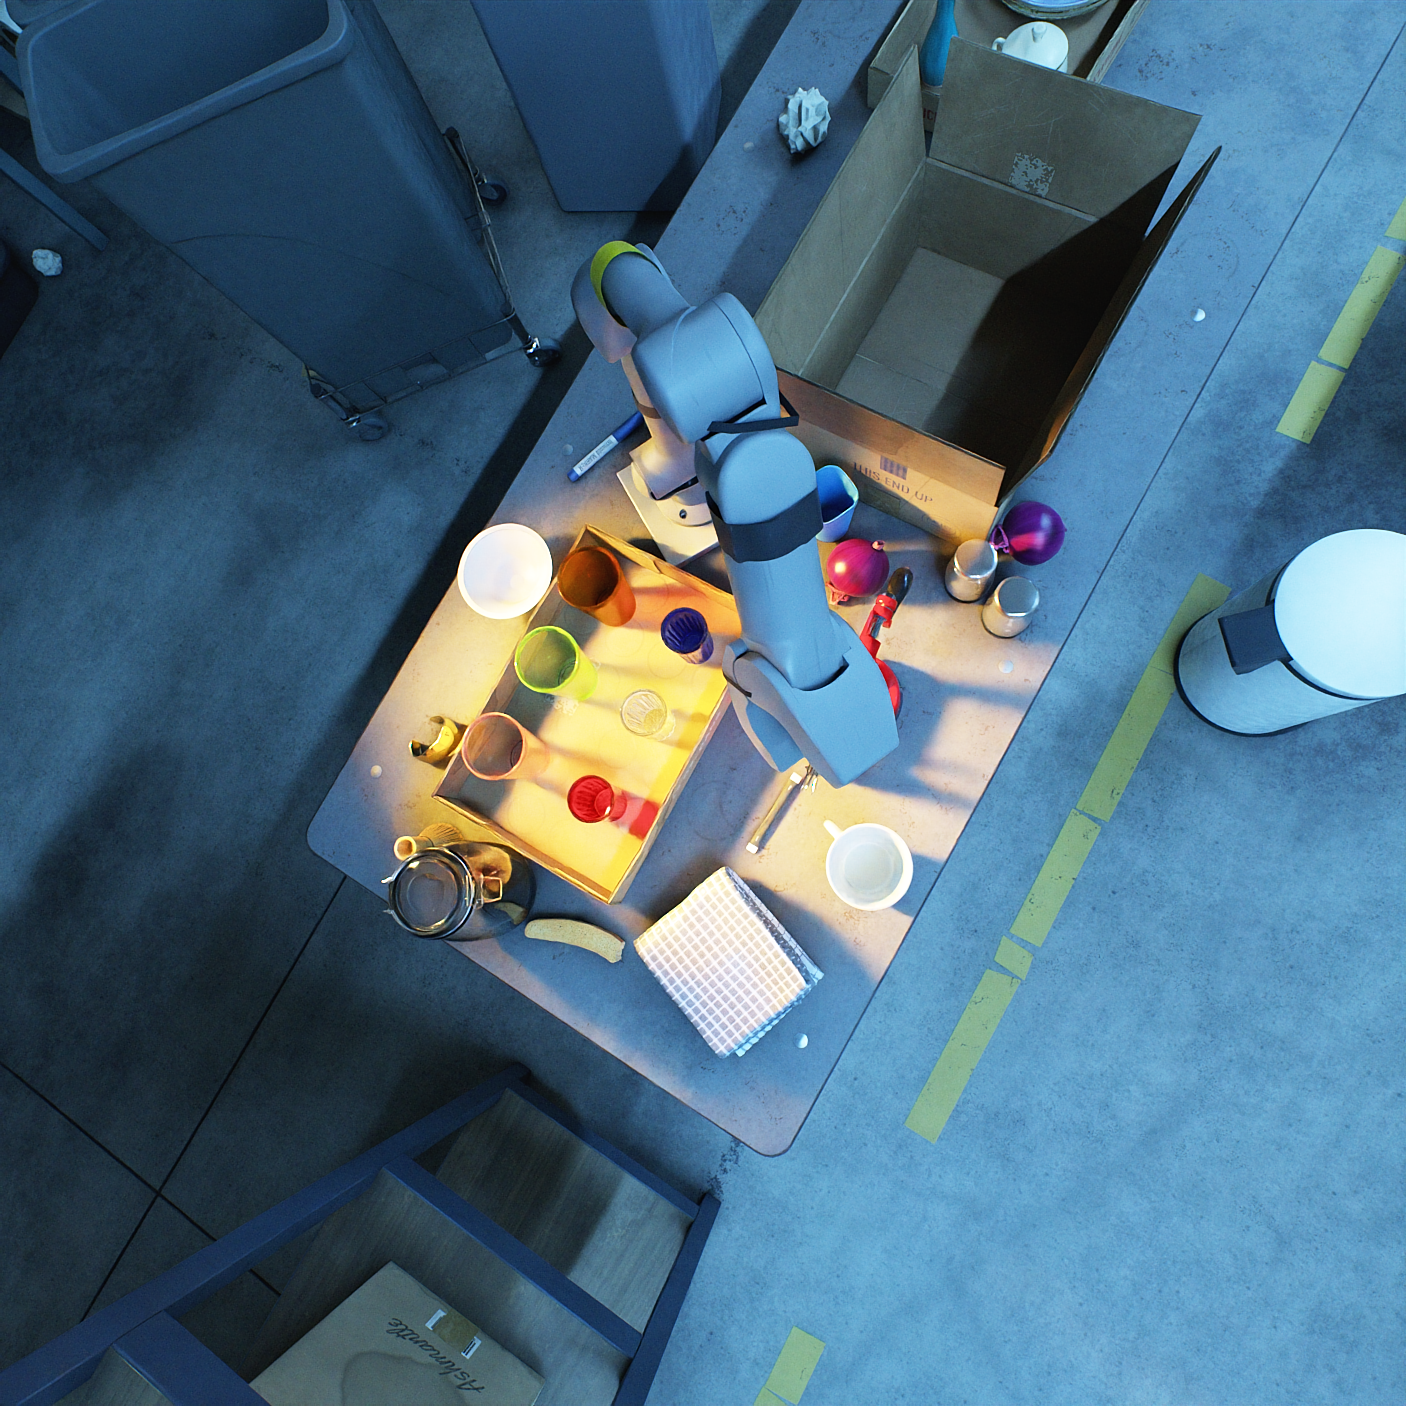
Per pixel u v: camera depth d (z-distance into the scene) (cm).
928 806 105.6
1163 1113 161.2
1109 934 167.7
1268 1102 158.7
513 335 211.8
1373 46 112.0
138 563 219.0
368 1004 190.0
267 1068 191.4
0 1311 192.4
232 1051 193.4
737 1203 170.8
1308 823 165.2
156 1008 198.2
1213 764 169.7
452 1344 112.1
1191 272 111.1
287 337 174.6
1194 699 168.7
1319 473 175.3
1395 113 184.9
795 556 57.7
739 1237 169.7
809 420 98.7
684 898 108.6
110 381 229.9
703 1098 104.3
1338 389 177.4
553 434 122.3
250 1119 190.1
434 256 166.2
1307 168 110.8
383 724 119.3
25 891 208.8
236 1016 194.6
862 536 112.5
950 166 102.2
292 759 202.8
